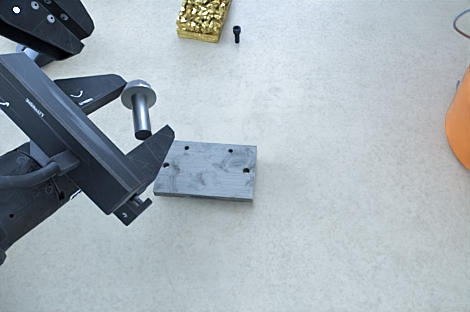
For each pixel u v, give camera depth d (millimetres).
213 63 688
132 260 541
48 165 258
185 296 520
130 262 540
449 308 509
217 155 573
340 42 705
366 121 633
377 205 571
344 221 562
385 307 511
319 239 551
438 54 691
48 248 550
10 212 288
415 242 547
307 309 511
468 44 700
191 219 566
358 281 526
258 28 722
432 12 734
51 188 313
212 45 706
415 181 587
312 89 662
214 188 551
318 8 742
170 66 687
